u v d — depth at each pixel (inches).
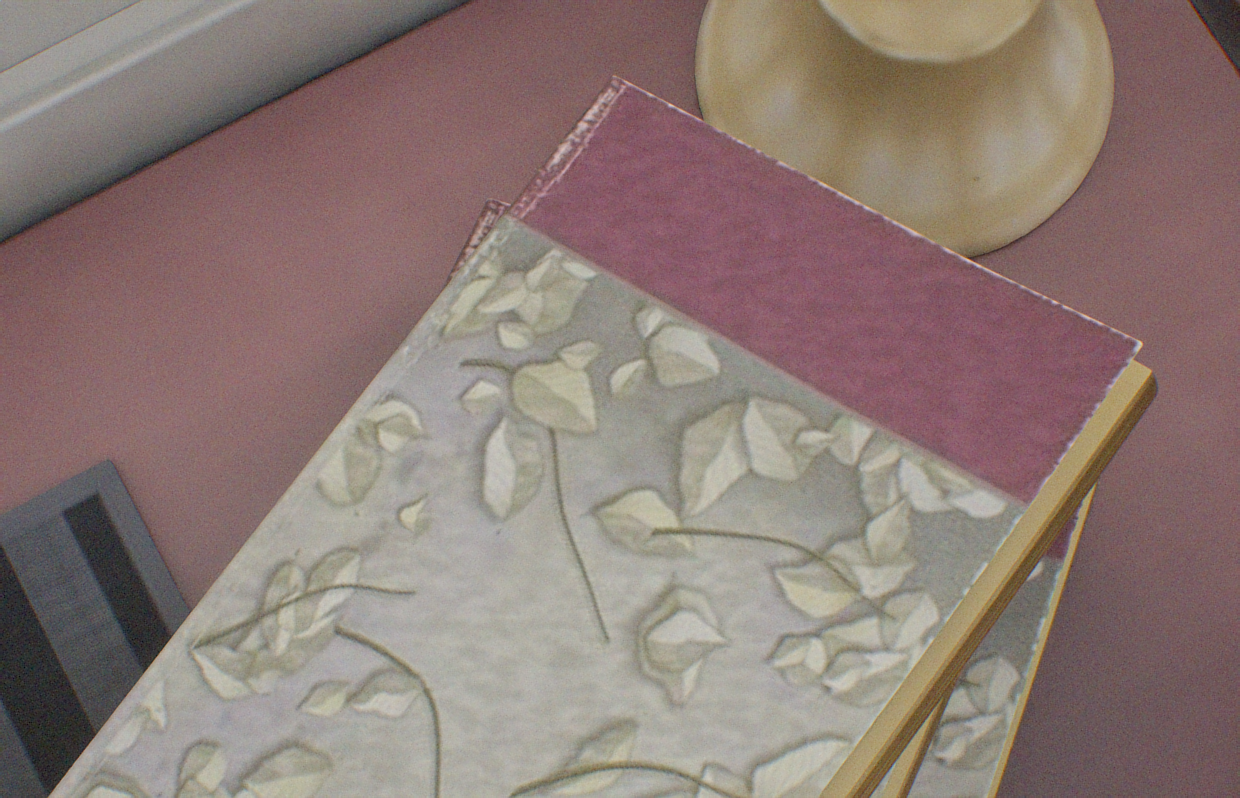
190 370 20.71
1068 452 15.92
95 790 16.85
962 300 16.38
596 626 16.23
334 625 16.82
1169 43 21.28
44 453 20.55
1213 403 20.38
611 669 16.06
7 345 20.82
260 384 20.66
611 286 17.25
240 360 20.72
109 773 16.87
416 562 16.82
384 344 20.72
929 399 16.14
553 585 16.45
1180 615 19.89
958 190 20.36
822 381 16.46
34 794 19.64
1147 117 21.10
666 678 15.90
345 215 21.05
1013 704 17.43
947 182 20.30
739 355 16.73
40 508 20.30
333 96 21.36
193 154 21.25
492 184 21.09
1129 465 20.25
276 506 17.34
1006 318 16.20
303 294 20.87
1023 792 19.54
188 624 17.16
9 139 20.06
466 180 21.11
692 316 16.96
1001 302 16.27
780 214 17.08
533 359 17.20
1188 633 19.85
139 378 20.70
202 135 21.63
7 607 20.07
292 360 20.71
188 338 20.79
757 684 15.66
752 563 16.06
